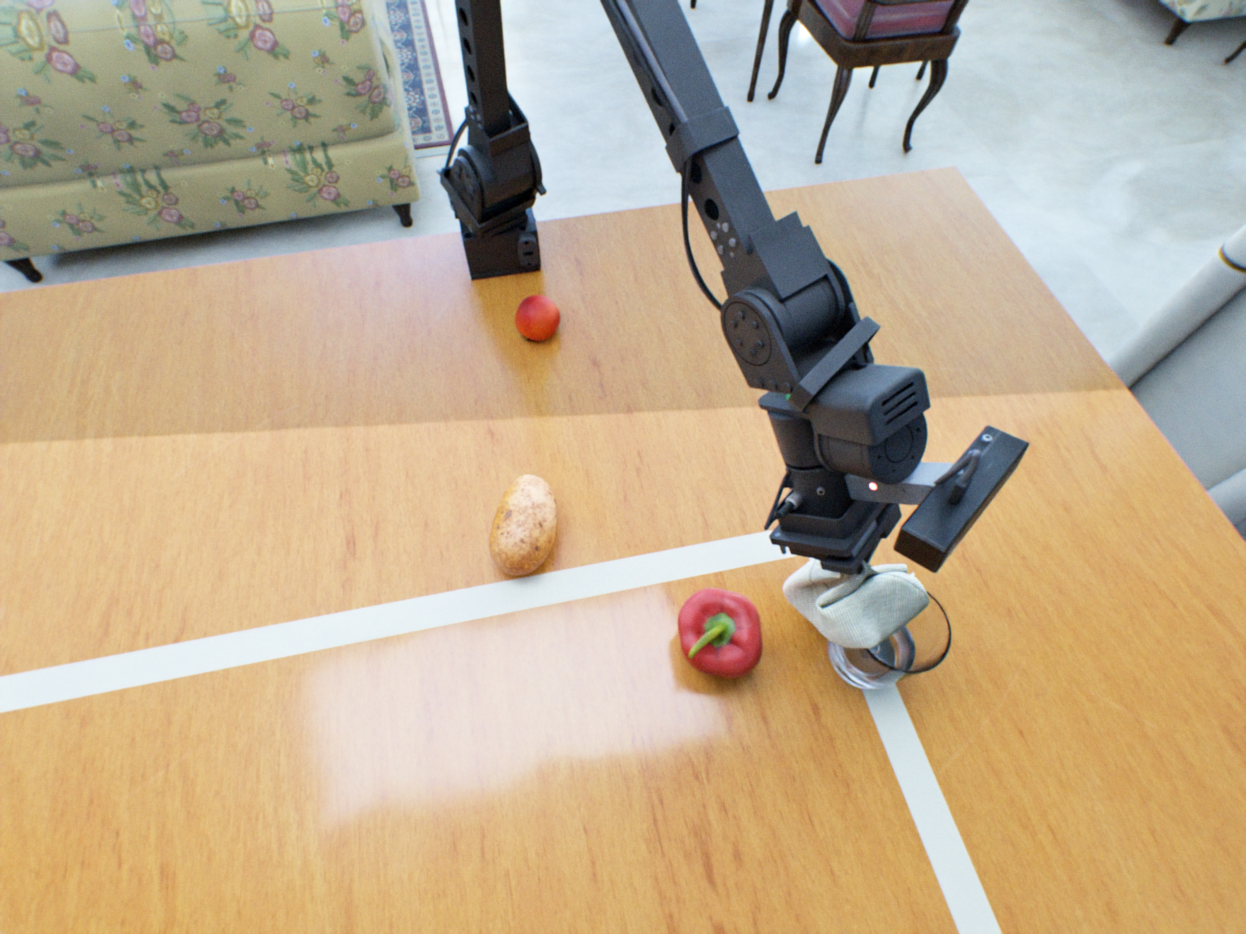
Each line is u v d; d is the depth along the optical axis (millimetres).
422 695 610
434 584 665
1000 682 630
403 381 794
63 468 722
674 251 921
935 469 449
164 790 565
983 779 586
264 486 717
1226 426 1209
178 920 519
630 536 698
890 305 879
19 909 520
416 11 2709
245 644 630
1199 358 1231
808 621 655
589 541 693
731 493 727
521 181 758
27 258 1843
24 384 778
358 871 539
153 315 837
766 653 638
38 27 1378
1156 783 588
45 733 586
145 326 827
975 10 2845
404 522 699
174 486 714
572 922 525
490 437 756
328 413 768
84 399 769
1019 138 2378
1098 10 2873
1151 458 765
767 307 436
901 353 836
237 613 645
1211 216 2184
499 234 833
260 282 871
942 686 626
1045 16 2834
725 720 606
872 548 540
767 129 2367
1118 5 2900
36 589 652
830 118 2131
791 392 448
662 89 447
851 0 1941
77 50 1412
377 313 848
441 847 549
